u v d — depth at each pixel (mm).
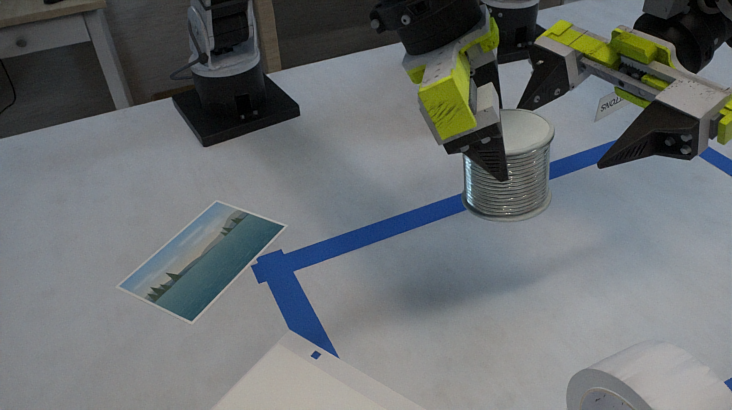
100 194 671
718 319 488
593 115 758
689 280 524
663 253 553
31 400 457
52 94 2169
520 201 415
